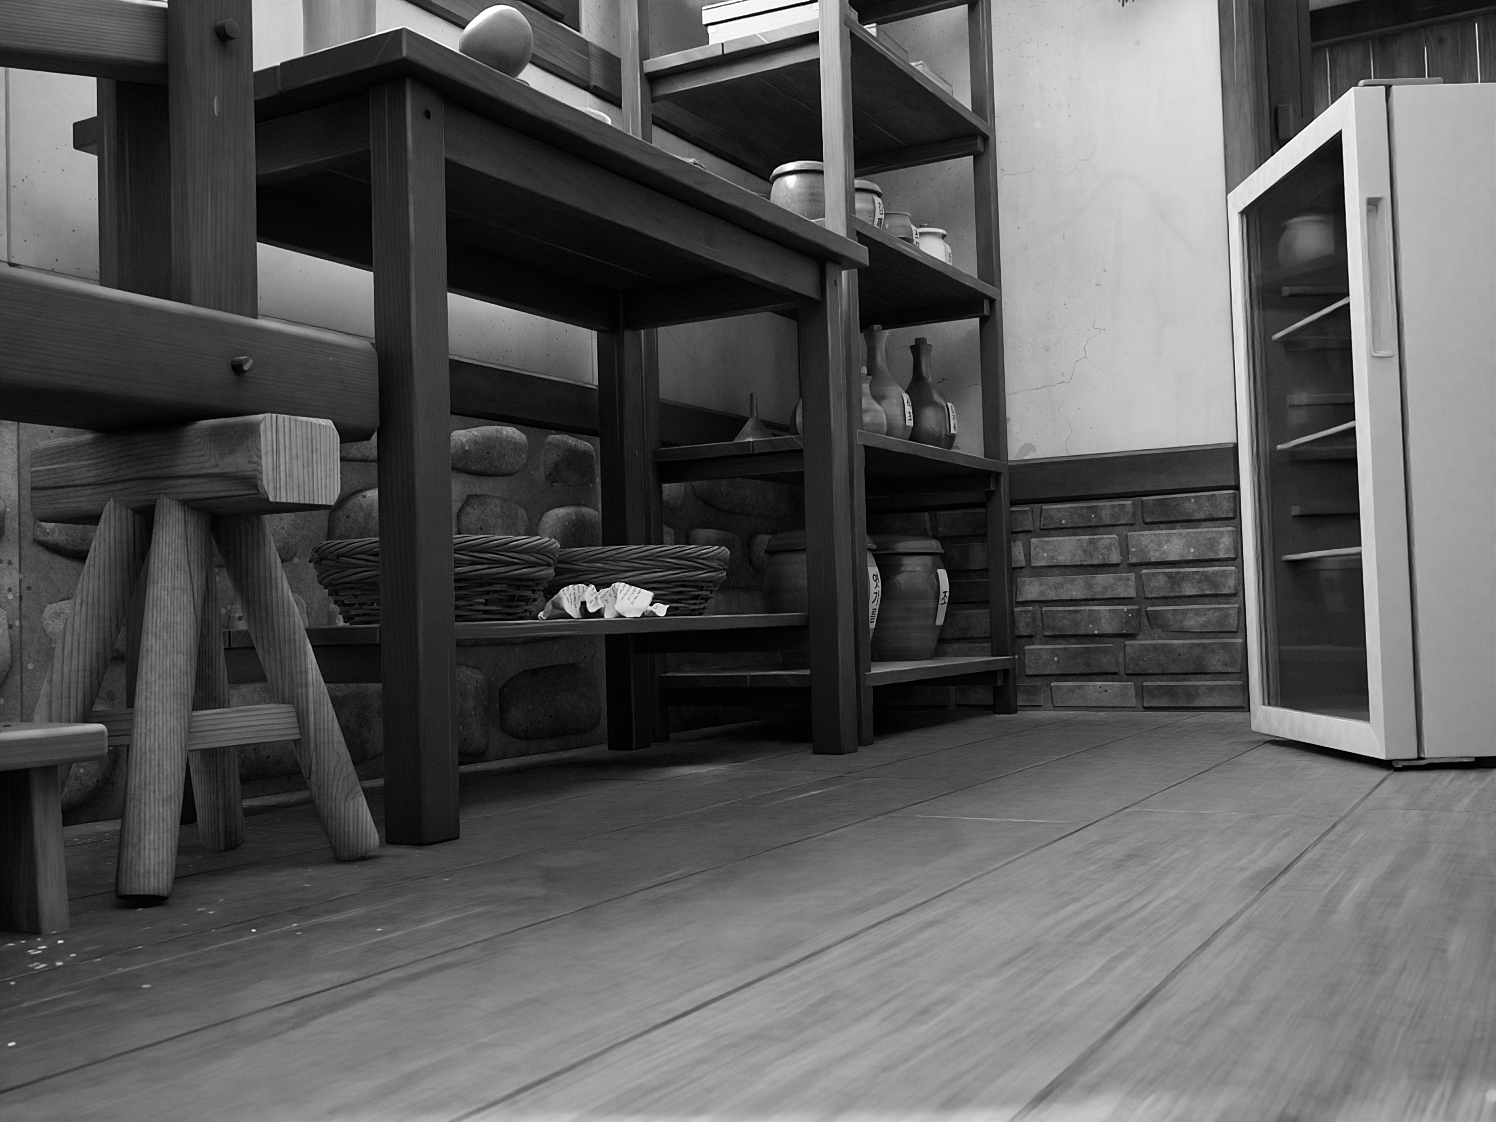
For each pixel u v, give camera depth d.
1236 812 1.526
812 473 2.318
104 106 1.351
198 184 1.303
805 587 2.632
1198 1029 0.752
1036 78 3.161
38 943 1.052
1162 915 1.031
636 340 2.535
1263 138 2.980
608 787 1.934
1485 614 1.842
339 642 1.527
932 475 3.066
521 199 1.940
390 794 1.483
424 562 1.478
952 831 1.455
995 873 1.215
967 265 3.229
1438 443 1.850
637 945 0.986
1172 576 2.986
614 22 2.793
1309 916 1.013
